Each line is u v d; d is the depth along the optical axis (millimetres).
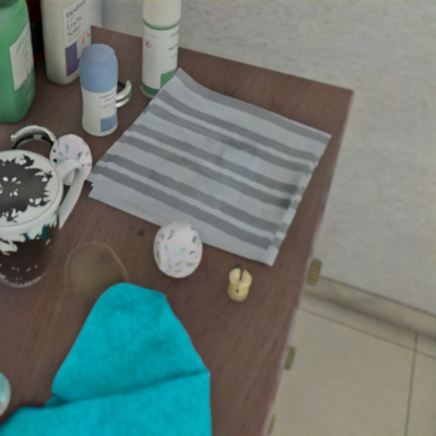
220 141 785
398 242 1389
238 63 900
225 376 577
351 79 1216
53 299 640
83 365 586
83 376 576
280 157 762
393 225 1369
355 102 1241
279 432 1361
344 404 1398
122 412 538
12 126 824
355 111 1252
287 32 1218
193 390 550
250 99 845
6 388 519
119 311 613
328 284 1543
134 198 725
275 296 633
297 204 713
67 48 842
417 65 1145
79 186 661
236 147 776
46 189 600
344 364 1463
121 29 1385
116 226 703
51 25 822
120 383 573
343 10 1146
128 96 845
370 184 1334
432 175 1259
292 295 634
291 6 1185
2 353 601
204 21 1283
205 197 722
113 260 671
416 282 1431
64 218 671
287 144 777
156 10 771
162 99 830
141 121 814
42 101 857
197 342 602
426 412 1379
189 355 582
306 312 1560
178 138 791
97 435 526
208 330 610
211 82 872
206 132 797
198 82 873
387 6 1108
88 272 660
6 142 803
